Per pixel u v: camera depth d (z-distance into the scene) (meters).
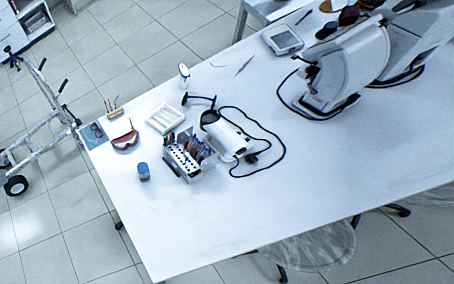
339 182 1.009
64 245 2.209
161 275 1.151
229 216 1.128
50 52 3.450
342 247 1.099
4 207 2.689
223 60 1.451
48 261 2.215
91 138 1.637
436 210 1.349
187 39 2.525
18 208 2.600
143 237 1.252
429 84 1.010
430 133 0.951
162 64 2.536
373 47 0.894
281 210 1.055
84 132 1.682
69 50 3.285
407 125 0.989
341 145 1.054
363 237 1.428
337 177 1.018
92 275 2.000
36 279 2.196
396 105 1.028
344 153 1.039
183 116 1.384
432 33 0.887
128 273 1.891
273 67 1.309
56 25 3.652
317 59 1.014
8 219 2.599
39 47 3.615
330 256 1.104
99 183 2.305
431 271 1.275
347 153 1.035
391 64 1.006
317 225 0.986
